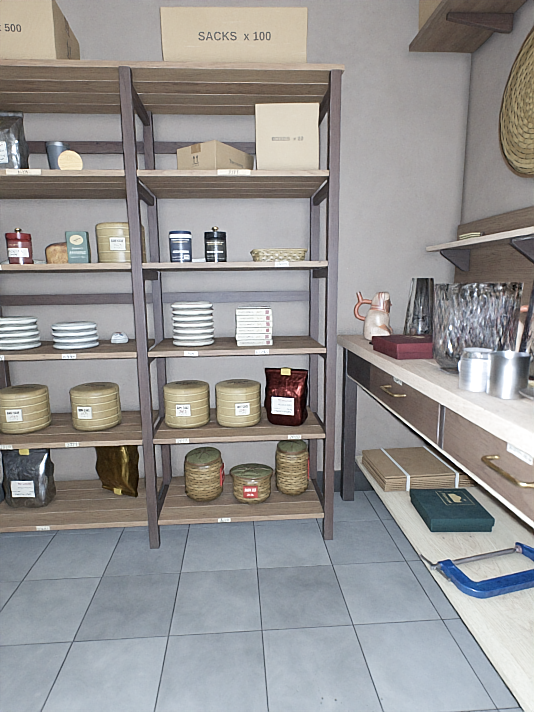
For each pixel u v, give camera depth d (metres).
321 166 1.963
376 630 1.356
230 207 1.971
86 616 1.430
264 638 1.332
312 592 1.527
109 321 2.029
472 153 1.928
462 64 1.923
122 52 1.833
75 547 1.809
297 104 1.572
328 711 1.102
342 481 2.155
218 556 1.736
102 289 2.001
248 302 2.053
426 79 1.925
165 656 1.272
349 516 2.019
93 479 2.162
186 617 1.420
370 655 1.266
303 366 2.125
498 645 1.037
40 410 1.820
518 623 1.102
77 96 1.688
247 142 1.907
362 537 1.852
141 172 1.530
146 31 1.824
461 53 1.915
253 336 1.754
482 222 1.824
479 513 1.526
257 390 1.843
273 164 1.610
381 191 1.999
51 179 1.564
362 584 1.564
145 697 1.146
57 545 1.825
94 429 1.803
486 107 1.814
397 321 2.113
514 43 1.627
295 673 1.211
